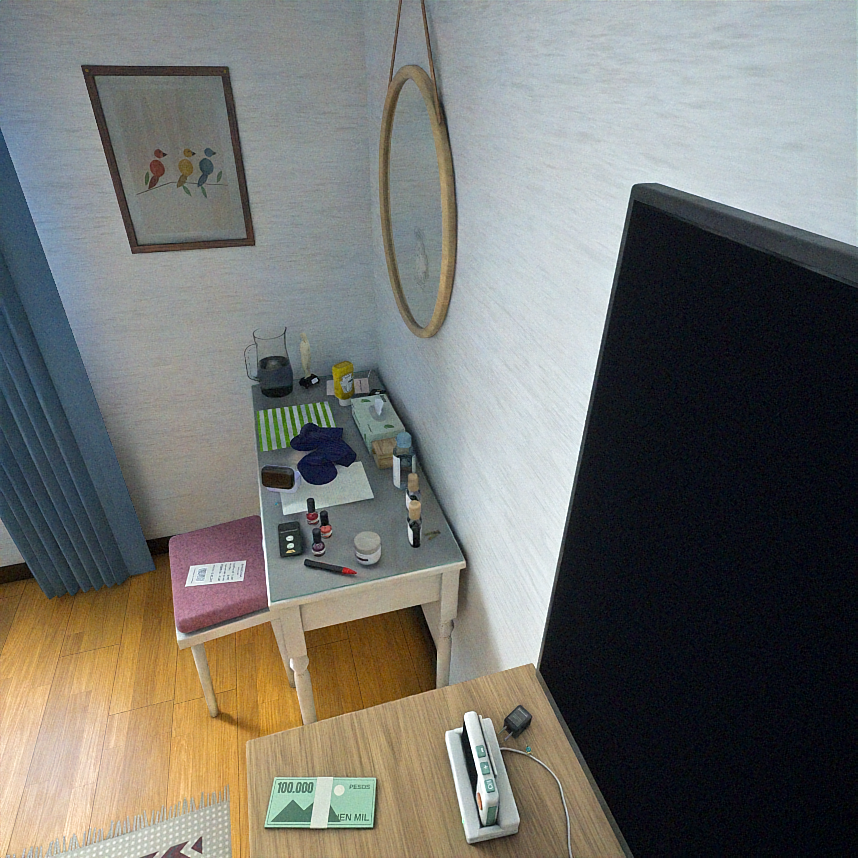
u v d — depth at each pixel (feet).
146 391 6.478
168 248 5.706
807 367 0.921
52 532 6.439
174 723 5.784
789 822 1.102
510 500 3.480
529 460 3.120
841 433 0.882
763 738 1.136
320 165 5.751
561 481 2.791
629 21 1.848
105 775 5.365
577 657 1.890
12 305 5.151
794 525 0.990
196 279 5.990
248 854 4.858
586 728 1.904
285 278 6.252
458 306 3.871
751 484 1.069
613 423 1.481
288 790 2.765
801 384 0.936
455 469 4.518
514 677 3.294
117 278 5.765
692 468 1.218
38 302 5.273
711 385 1.129
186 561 5.578
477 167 3.211
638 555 1.461
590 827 2.664
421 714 3.103
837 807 0.991
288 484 4.902
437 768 2.872
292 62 5.225
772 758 1.120
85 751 5.543
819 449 0.922
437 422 4.827
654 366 1.289
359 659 6.418
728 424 1.102
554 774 2.847
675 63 1.686
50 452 5.958
